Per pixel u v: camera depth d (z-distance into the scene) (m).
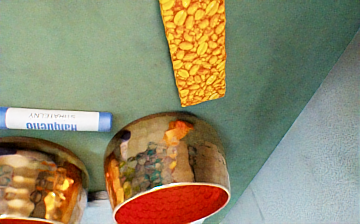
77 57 0.174
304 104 0.276
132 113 0.231
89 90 0.199
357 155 0.266
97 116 0.209
